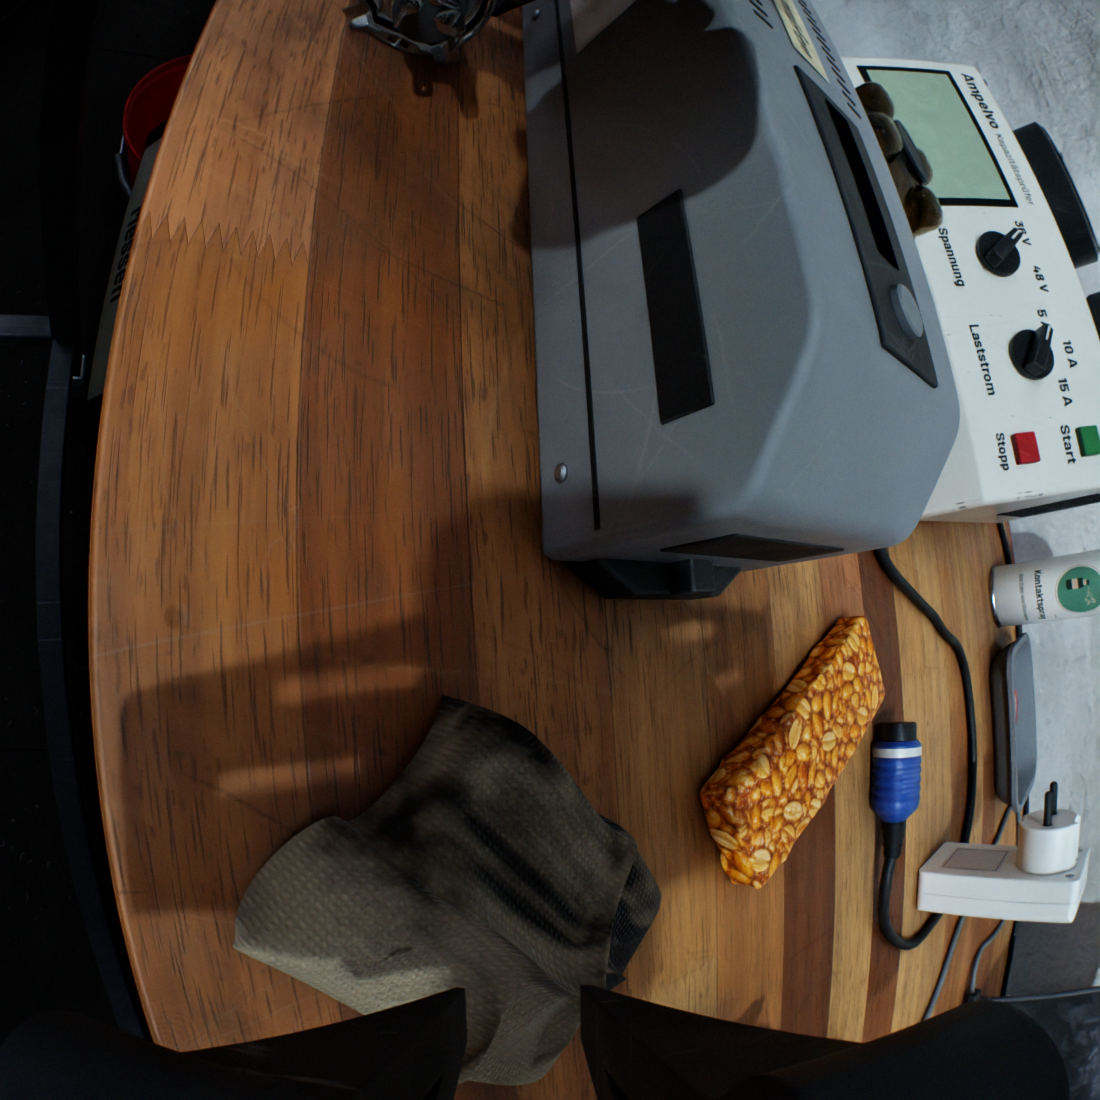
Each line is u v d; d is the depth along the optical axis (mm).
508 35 194
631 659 176
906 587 300
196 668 107
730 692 201
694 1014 63
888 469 131
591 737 162
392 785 124
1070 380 263
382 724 129
